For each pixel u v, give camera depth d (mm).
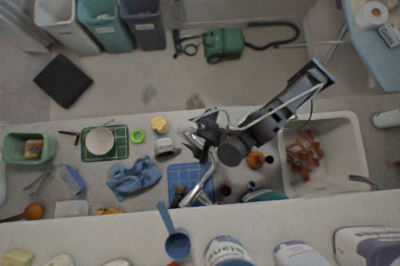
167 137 898
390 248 323
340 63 1522
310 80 456
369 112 917
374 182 628
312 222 441
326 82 453
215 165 848
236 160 406
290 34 1946
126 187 804
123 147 889
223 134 479
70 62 1819
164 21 1827
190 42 1931
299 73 520
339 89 1556
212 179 871
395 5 1015
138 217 441
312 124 1033
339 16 1490
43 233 436
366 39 990
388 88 955
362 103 923
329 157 1068
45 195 862
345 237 396
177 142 895
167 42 1930
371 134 903
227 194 852
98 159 881
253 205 445
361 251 350
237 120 910
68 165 823
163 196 863
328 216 443
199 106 1843
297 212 444
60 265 393
